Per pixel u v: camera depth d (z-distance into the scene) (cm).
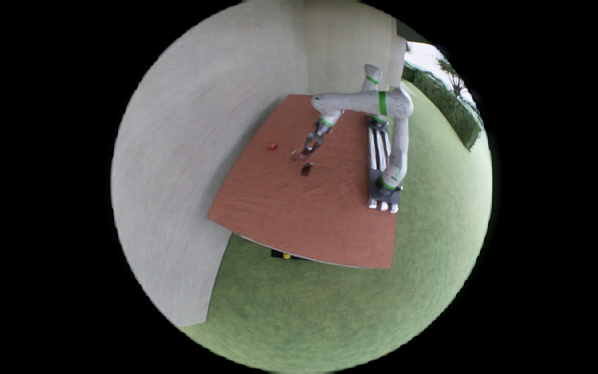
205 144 91.9
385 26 83.3
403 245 132.0
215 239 123.4
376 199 83.5
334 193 92.7
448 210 142.5
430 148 223.9
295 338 79.6
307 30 160.0
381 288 107.8
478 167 190.8
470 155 225.8
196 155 85.5
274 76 152.5
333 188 94.7
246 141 148.3
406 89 488.1
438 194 162.1
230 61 75.1
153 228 48.2
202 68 54.3
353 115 143.3
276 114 148.2
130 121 18.0
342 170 102.2
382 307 92.2
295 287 120.0
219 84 79.7
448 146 235.7
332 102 61.6
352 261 68.8
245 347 60.6
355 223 81.0
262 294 114.6
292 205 89.6
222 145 112.7
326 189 94.6
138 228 33.5
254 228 82.2
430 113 346.7
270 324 91.7
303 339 78.4
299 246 75.8
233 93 100.6
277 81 165.1
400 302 88.9
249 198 93.4
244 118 131.3
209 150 98.4
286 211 87.6
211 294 106.1
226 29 42.5
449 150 226.1
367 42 148.2
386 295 100.8
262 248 144.6
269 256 139.7
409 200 163.7
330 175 100.3
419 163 199.6
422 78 491.9
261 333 81.9
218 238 128.5
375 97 46.6
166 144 54.8
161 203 57.4
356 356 44.7
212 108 85.2
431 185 173.0
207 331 63.1
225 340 61.4
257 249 143.9
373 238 74.7
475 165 196.7
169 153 59.3
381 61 177.1
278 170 104.7
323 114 76.7
